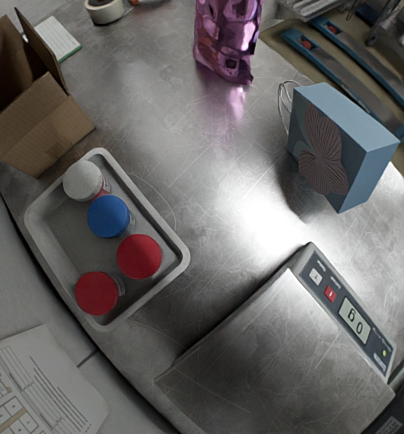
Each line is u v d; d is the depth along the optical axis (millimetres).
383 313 383
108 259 400
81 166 355
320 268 352
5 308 261
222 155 442
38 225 393
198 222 417
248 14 308
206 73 480
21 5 498
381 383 274
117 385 343
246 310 300
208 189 429
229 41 369
